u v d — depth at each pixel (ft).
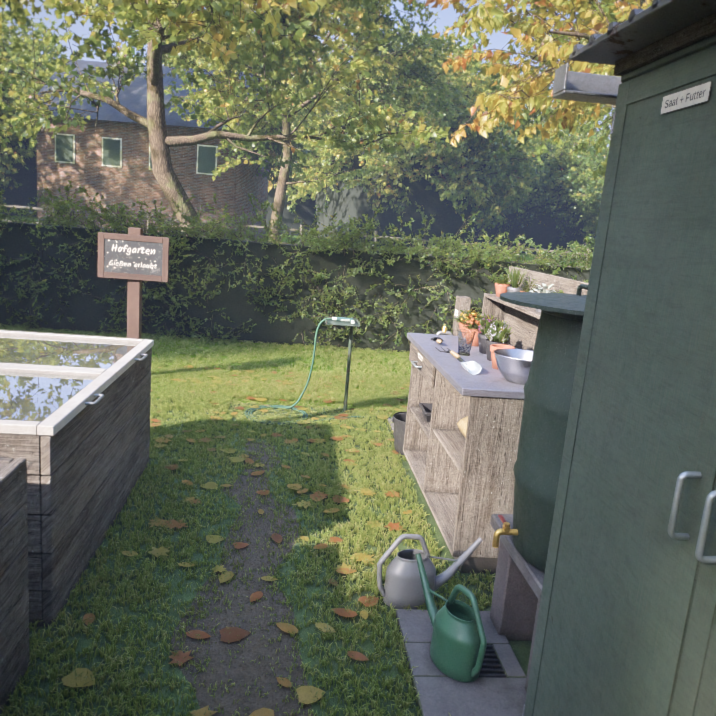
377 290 25.783
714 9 3.912
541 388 6.809
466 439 9.228
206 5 39.636
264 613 8.267
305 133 59.020
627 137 4.968
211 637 7.717
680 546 3.994
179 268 24.898
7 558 6.243
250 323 25.576
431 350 11.654
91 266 24.582
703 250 3.966
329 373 21.093
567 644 5.436
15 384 8.845
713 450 3.745
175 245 23.939
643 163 4.715
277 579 9.014
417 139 54.582
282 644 7.702
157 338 24.444
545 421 6.732
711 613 3.678
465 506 9.432
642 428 4.510
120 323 25.108
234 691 6.880
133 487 11.508
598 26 48.760
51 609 7.622
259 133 91.478
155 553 9.344
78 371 9.570
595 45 4.811
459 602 7.565
